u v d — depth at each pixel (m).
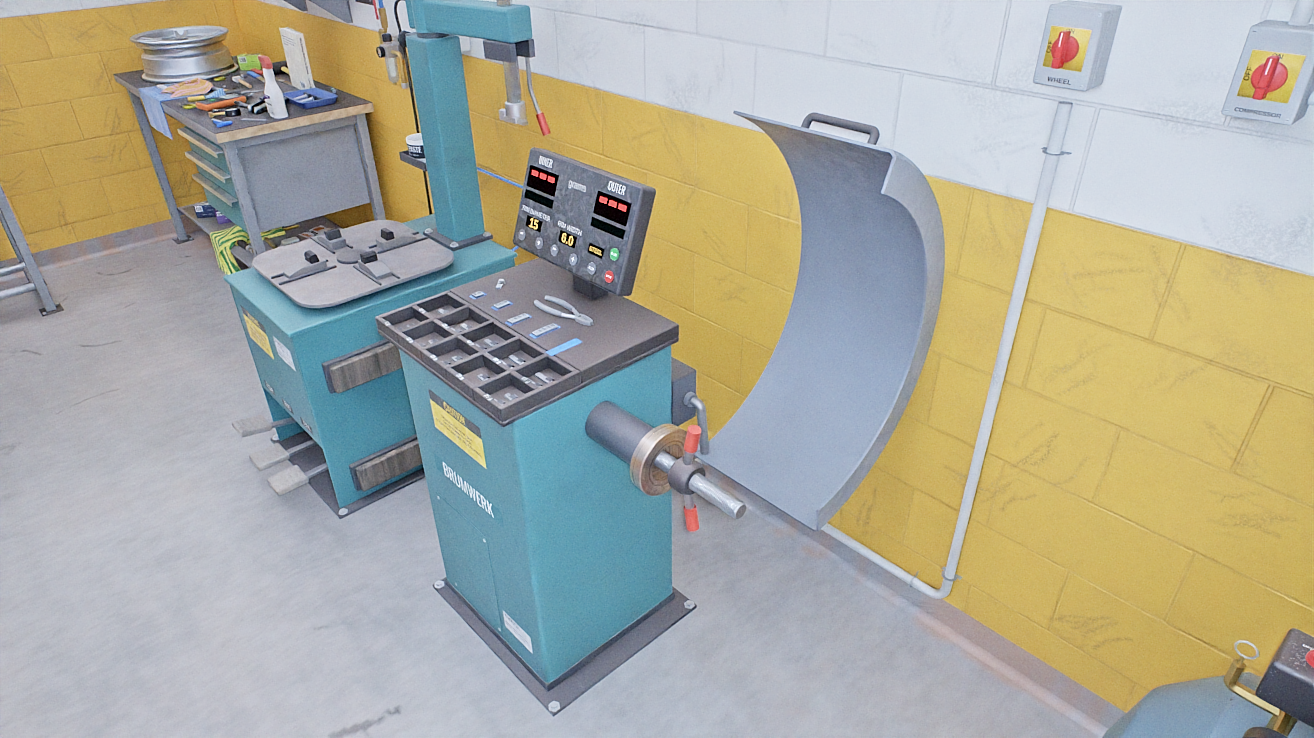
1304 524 1.459
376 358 2.478
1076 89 1.406
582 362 1.708
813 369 2.045
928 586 2.175
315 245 2.716
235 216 3.532
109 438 3.020
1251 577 1.561
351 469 2.602
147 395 3.261
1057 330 1.665
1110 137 1.459
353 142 3.650
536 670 2.065
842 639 2.195
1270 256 1.347
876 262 1.874
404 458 2.695
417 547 2.515
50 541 2.564
